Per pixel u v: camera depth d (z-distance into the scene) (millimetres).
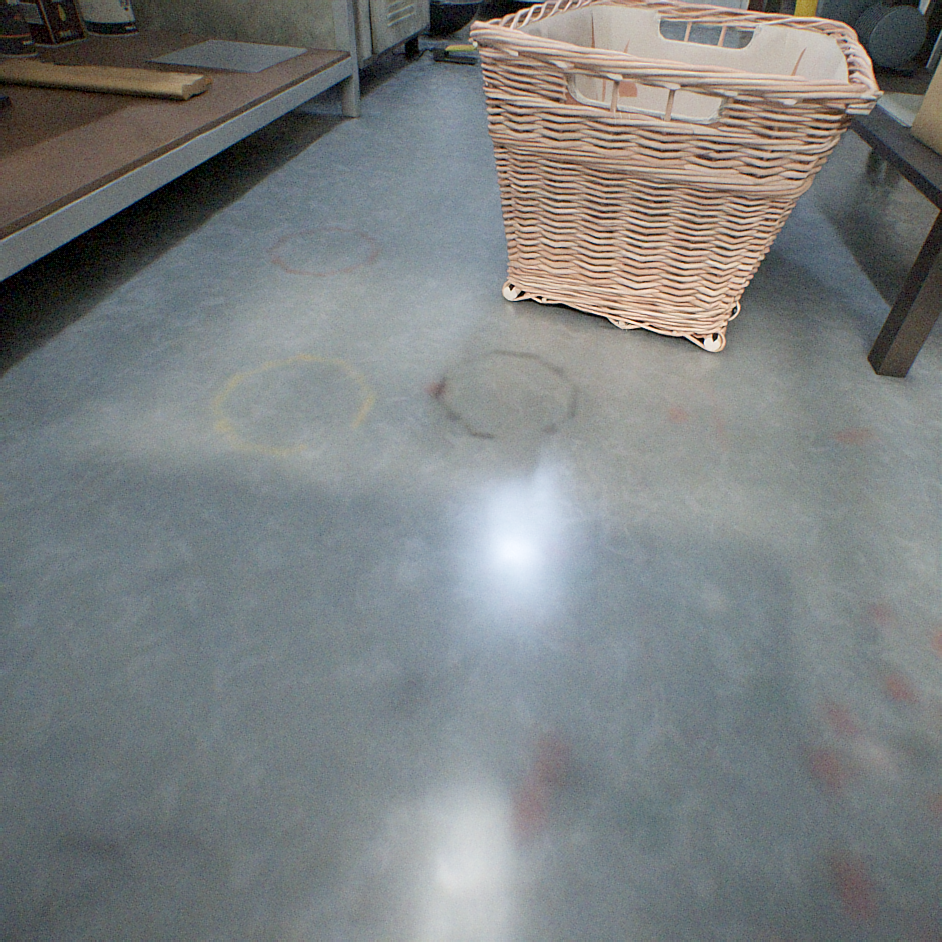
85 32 1502
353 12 1679
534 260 894
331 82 1466
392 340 839
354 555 563
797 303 1008
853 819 424
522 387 778
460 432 703
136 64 1290
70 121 972
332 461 653
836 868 401
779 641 526
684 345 883
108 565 536
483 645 504
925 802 436
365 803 410
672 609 543
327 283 947
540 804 417
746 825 416
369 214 1162
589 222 823
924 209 1413
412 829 401
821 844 411
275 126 1542
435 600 533
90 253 966
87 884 367
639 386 798
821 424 764
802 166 677
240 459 646
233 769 420
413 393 752
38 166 819
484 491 635
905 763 455
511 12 3523
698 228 758
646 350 865
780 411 778
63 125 955
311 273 968
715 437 729
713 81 628
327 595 529
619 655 505
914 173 903
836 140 682
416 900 372
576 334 885
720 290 815
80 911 357
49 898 361
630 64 644
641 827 411
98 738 429
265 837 392
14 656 469
